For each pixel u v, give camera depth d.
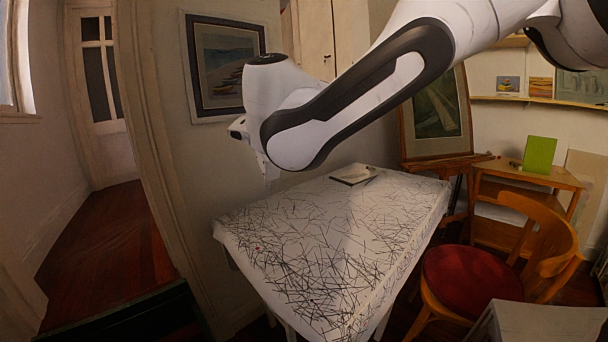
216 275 0.778
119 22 0.393
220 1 0.565
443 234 1.432
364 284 0.349
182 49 0.515
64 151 1.243
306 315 0.298
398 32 0.141
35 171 0.787
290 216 0.630
